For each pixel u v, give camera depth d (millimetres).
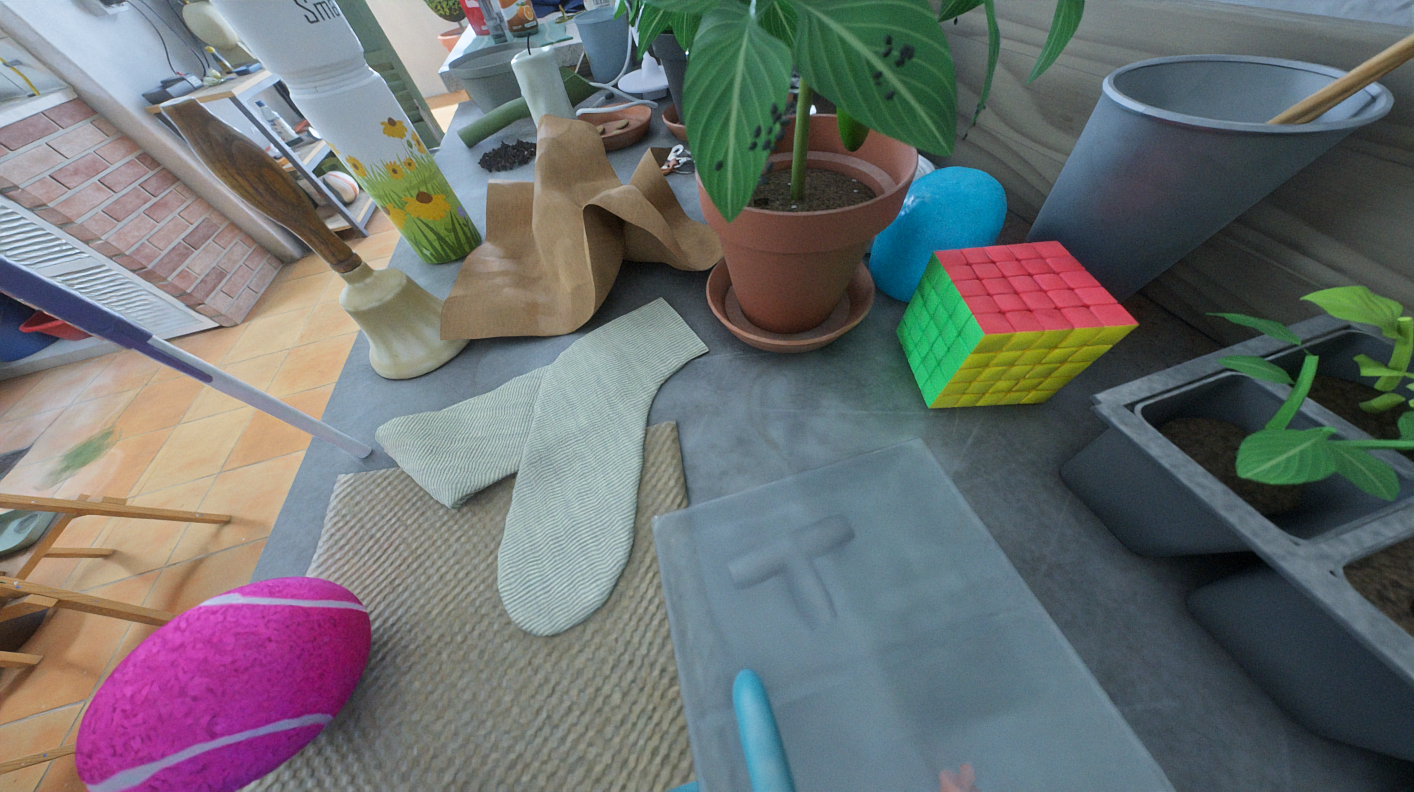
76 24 1489
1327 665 110
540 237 302
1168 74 179
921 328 211
